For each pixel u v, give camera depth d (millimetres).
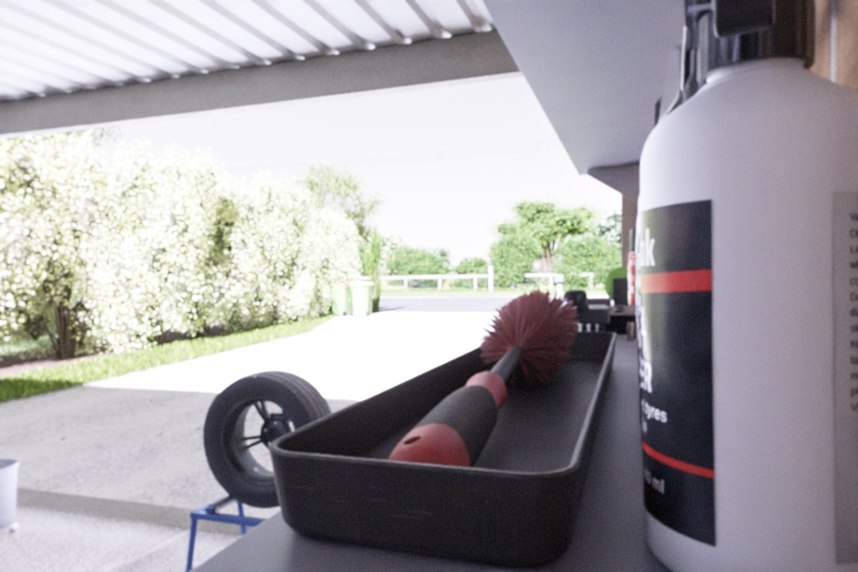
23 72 3190
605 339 681
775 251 174
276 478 232
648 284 207
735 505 181
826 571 174
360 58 2913
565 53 772
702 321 185
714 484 185
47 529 3682
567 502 202
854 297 173
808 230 172
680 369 192
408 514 211
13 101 3653
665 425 198
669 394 196
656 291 201
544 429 375
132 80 3324
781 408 175
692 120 189
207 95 3205
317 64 2989
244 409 2884
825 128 171
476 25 2696
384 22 2666
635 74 858
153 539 3500
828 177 172
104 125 3483
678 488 194
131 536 3549
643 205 212
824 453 173
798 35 190
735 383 180
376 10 2558
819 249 172
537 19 669
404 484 210
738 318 179
